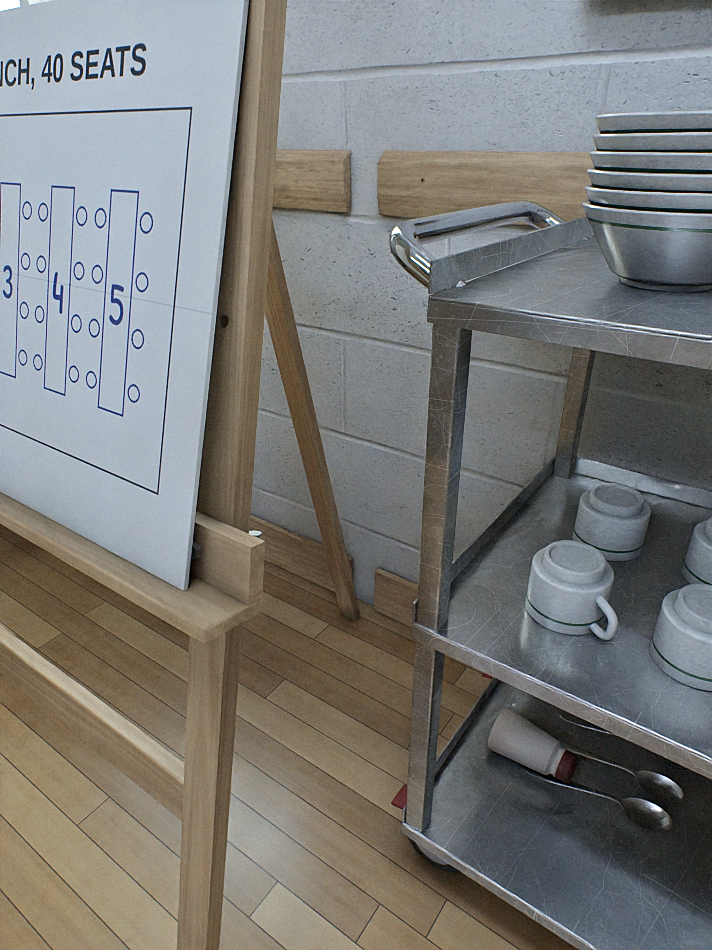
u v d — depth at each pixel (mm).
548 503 845
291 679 1193
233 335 464
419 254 522
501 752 854
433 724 699
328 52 948
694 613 548
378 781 1004
